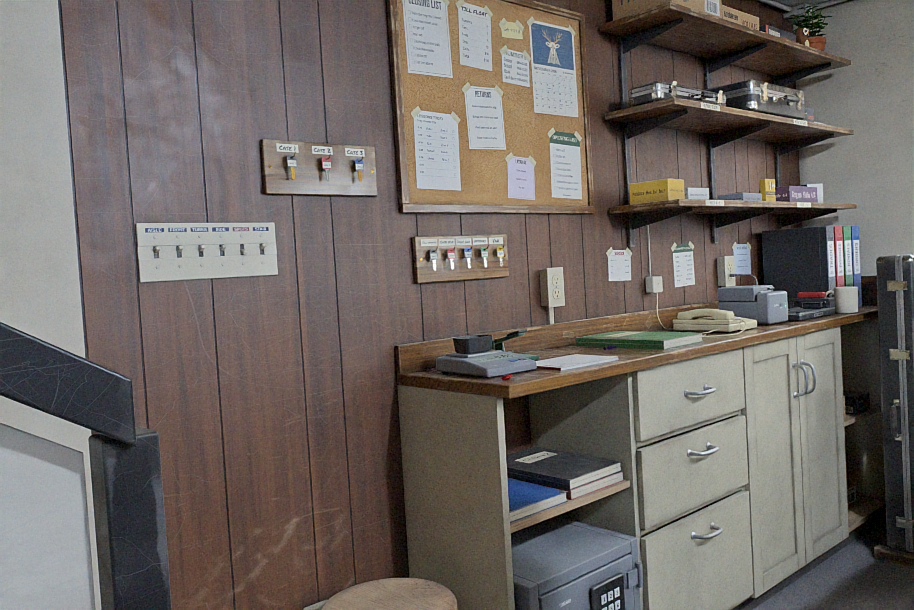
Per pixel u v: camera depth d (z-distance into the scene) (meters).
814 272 2.973
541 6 2.276
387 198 1.921
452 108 2.050
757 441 2.390
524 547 1.920
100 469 0.380
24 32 1.391
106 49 1.484
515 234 2.221
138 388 1.516
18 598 0.358
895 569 2.726
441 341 2.008
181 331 1.574
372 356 1.886
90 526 1.455
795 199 2.943
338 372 1.821
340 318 1.827
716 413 2.218
